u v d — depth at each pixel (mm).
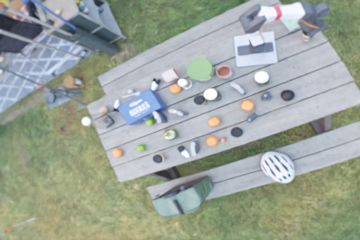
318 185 1827
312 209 1835
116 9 2559
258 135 1311
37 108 2963
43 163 2926
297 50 1240
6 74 2485
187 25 2249
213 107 1404
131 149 1599
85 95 2684
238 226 2046
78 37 2007
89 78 2669
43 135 2916
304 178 1866
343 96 1156
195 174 1748
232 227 2068
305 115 1224
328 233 1772
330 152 1429
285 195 1916
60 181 2810
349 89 1145
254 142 2021
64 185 2780
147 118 1490
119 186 2501
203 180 1566
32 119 3009
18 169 3109
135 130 1589
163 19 2350
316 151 1460
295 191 1890
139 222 2410
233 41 1367
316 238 1806
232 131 1258
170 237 2276
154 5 2391
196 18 2196
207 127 1416
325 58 1188
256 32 1020
